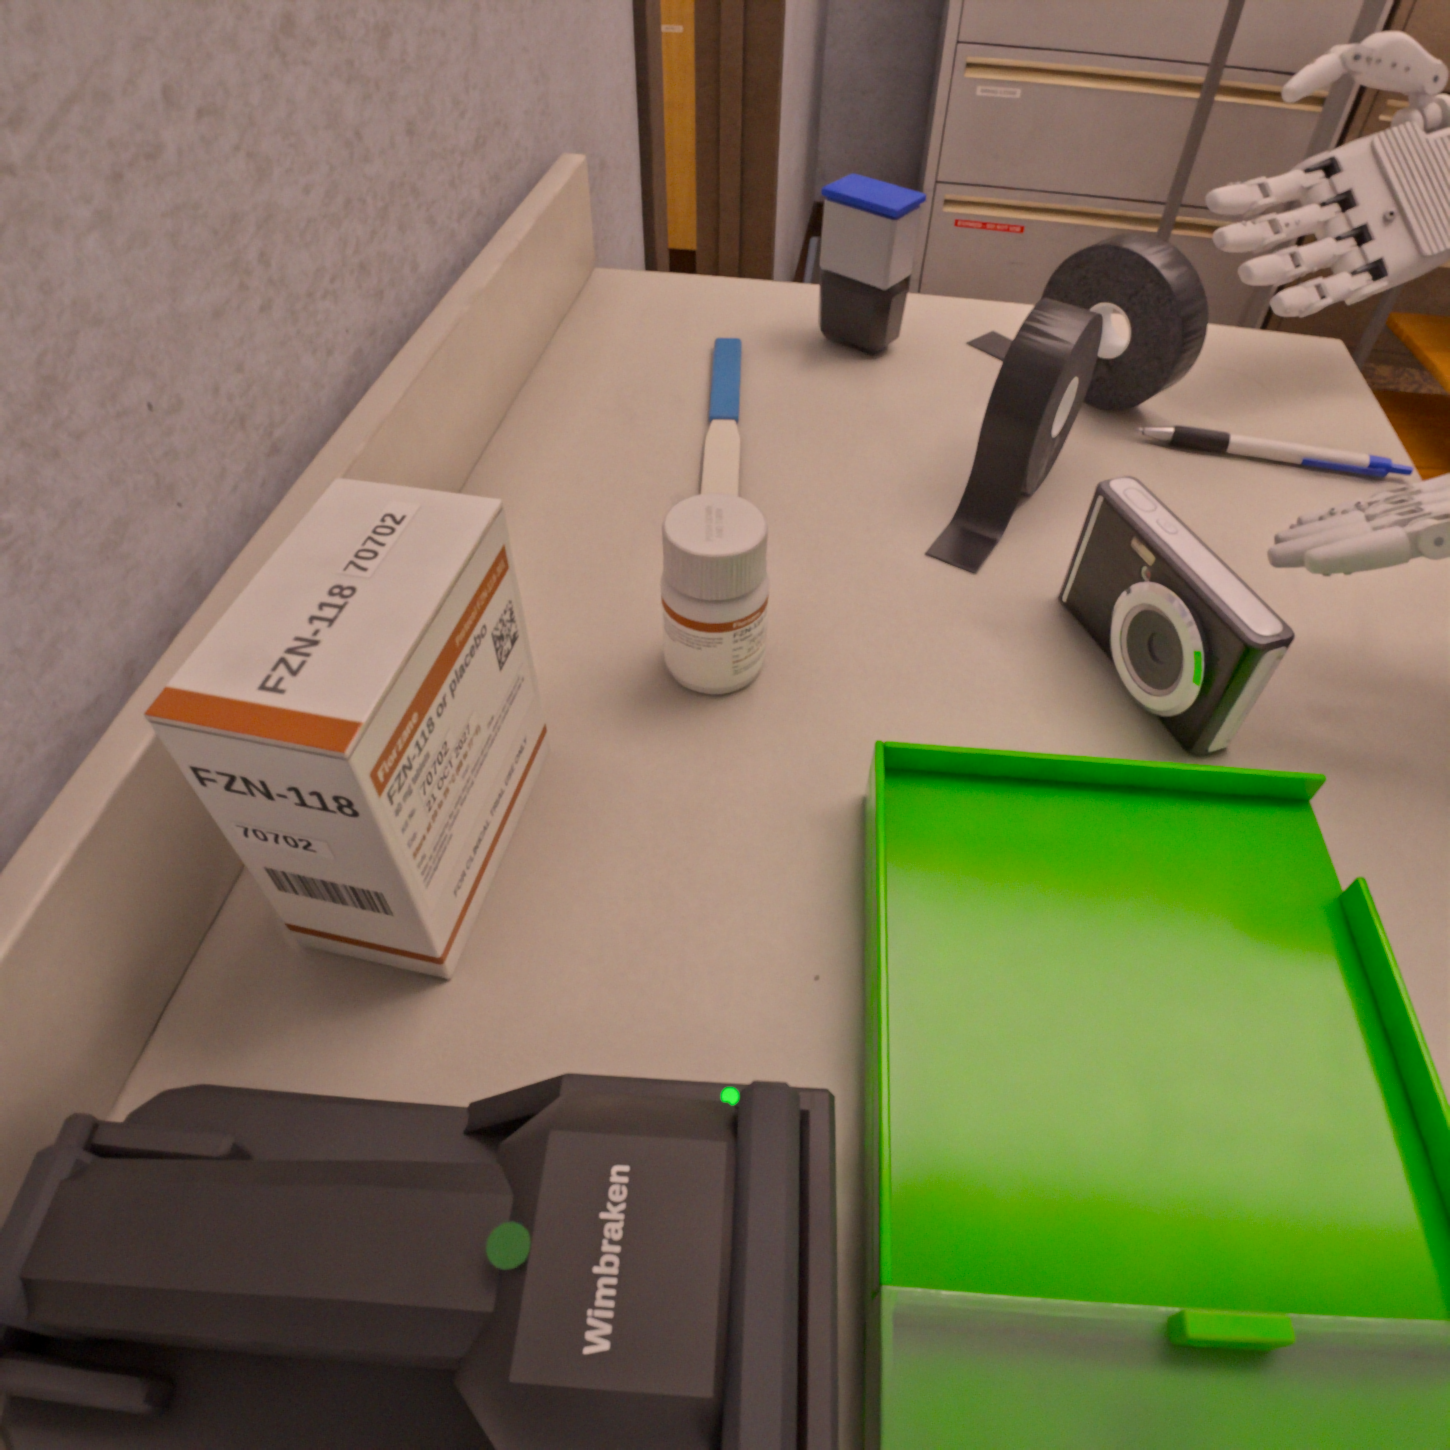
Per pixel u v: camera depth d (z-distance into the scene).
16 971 0.221
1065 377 0.404
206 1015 0.280
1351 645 0.390
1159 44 1.967
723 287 0.600
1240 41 1.934
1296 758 0.349
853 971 0.292
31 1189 0.198
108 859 0.249
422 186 0.423
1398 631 0.396
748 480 0.461
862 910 0.306
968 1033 0.261
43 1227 0.193
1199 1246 0.224
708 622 0.336
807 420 0.497
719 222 1.723
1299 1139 0.241
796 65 1.856
